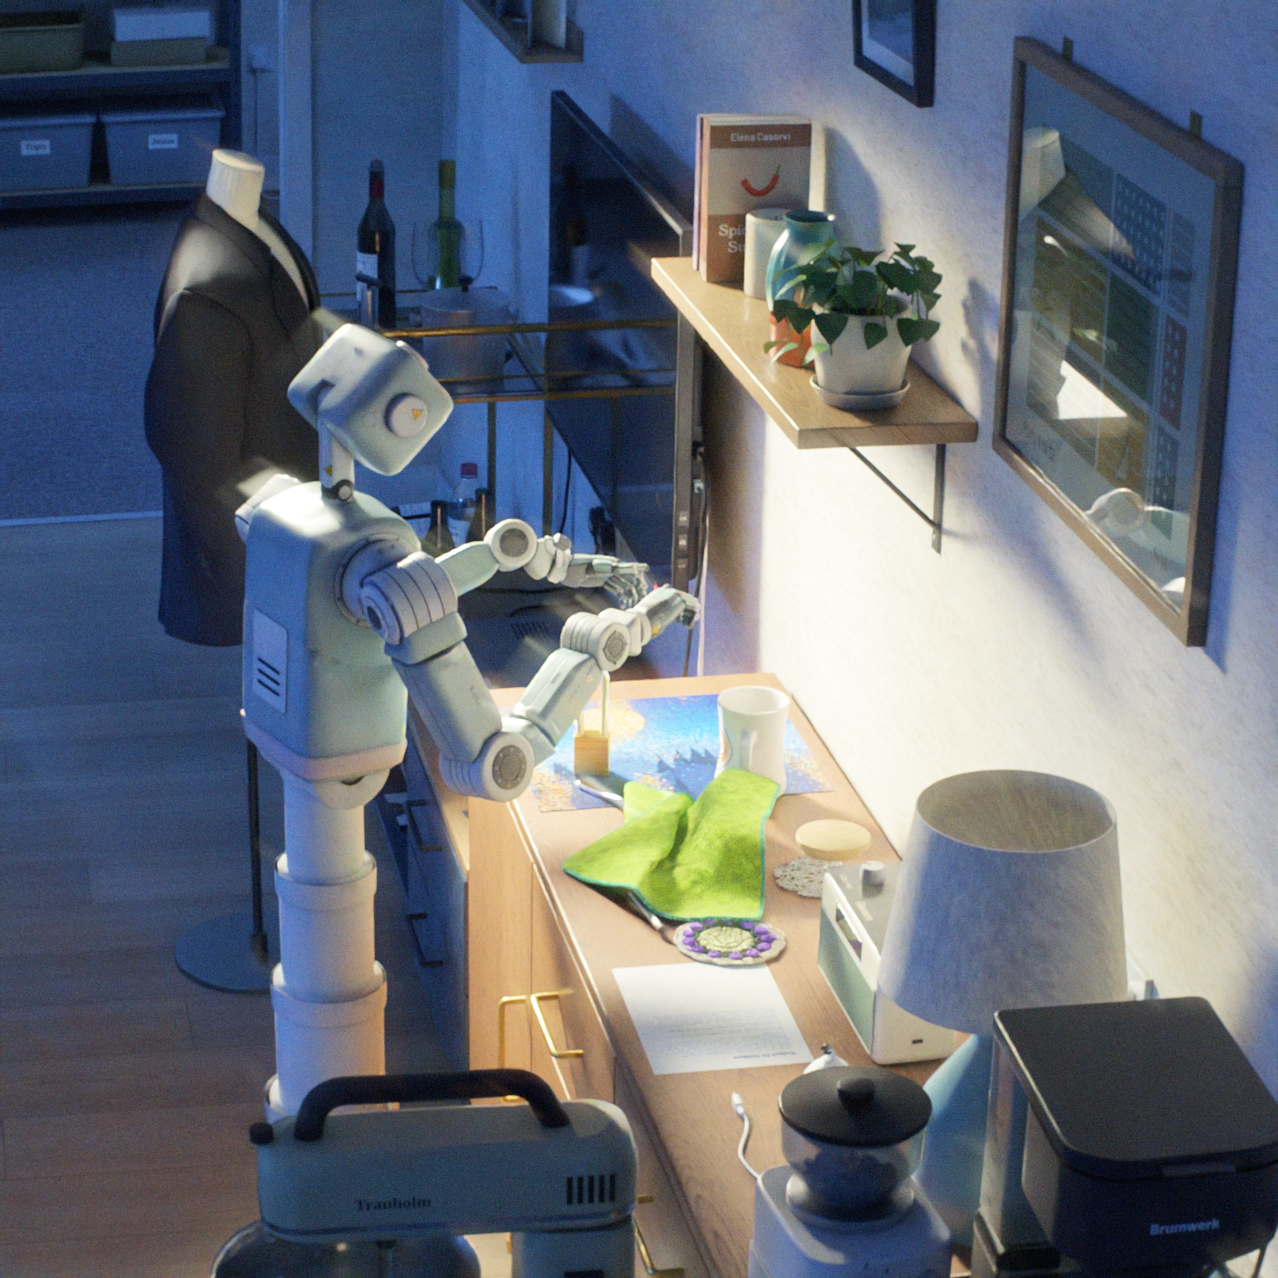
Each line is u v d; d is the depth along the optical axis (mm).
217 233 4655
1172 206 2742
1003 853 2710
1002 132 3217
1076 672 3104
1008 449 3210
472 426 6782
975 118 3300
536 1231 2337
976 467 3379
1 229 9749
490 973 4097
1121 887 2804
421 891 4845
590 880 3600
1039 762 3231
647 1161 3147
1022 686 3272
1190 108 2710
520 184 6033
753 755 3805
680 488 4364
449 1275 2441
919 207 3519
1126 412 2893
